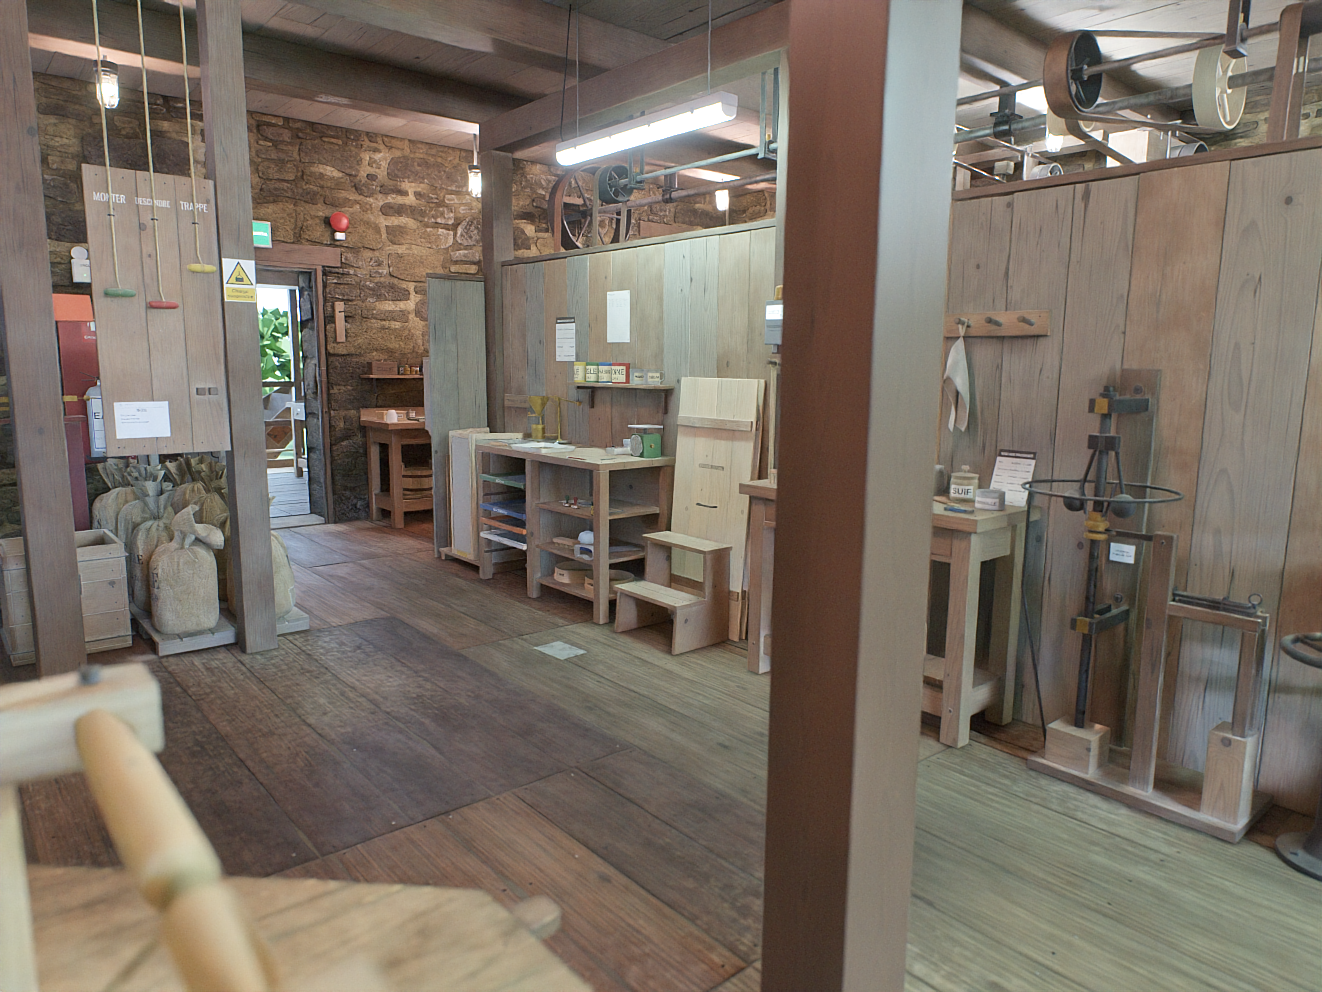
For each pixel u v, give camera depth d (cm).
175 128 623.6
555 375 560.3
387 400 749.8
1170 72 548.9
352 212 712.1
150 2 456.8
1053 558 322.8
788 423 161.0
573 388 546.5
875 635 156.0
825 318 152.4
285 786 281.6
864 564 151.3
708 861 241.9
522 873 235.5
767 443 426.1
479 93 592.0
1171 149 581.3
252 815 263.6
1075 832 259.1
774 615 168.2
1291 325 260.8
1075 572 317.0
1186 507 287.1
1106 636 307.9
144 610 441.5
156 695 86.0
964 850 249.5
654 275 478.3
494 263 594.2
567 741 317.3
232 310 384.2
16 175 322.8
